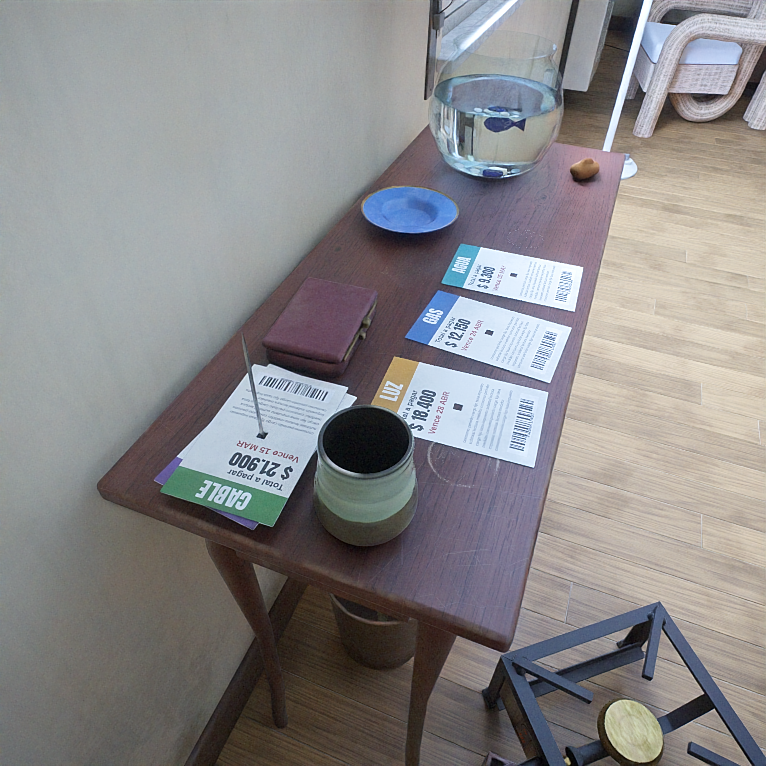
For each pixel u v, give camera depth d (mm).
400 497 440
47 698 588
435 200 882
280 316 647
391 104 1029
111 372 548
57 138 429
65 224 456
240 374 627
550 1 2326
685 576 1319
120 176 495
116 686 700
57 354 483
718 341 1922
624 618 1058
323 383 594
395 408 595
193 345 661
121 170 494
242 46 601
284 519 500
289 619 1225
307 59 726
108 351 537
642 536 1390
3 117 388
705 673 992
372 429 476
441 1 1086
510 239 841
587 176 975
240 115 629
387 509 437
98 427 552
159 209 550
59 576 556
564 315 715
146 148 514
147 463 539
